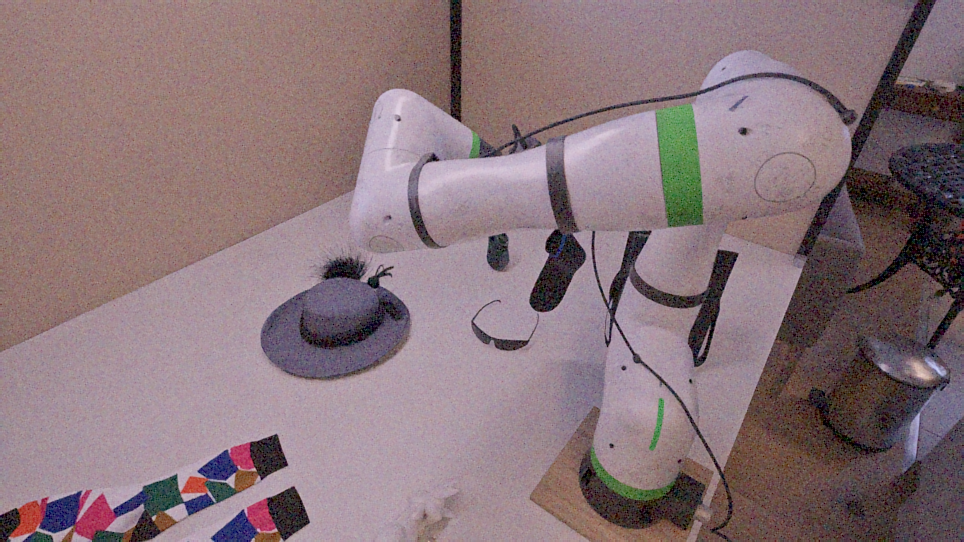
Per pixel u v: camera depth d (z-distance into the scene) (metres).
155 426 0.927
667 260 0.750
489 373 1.060
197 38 1.138
